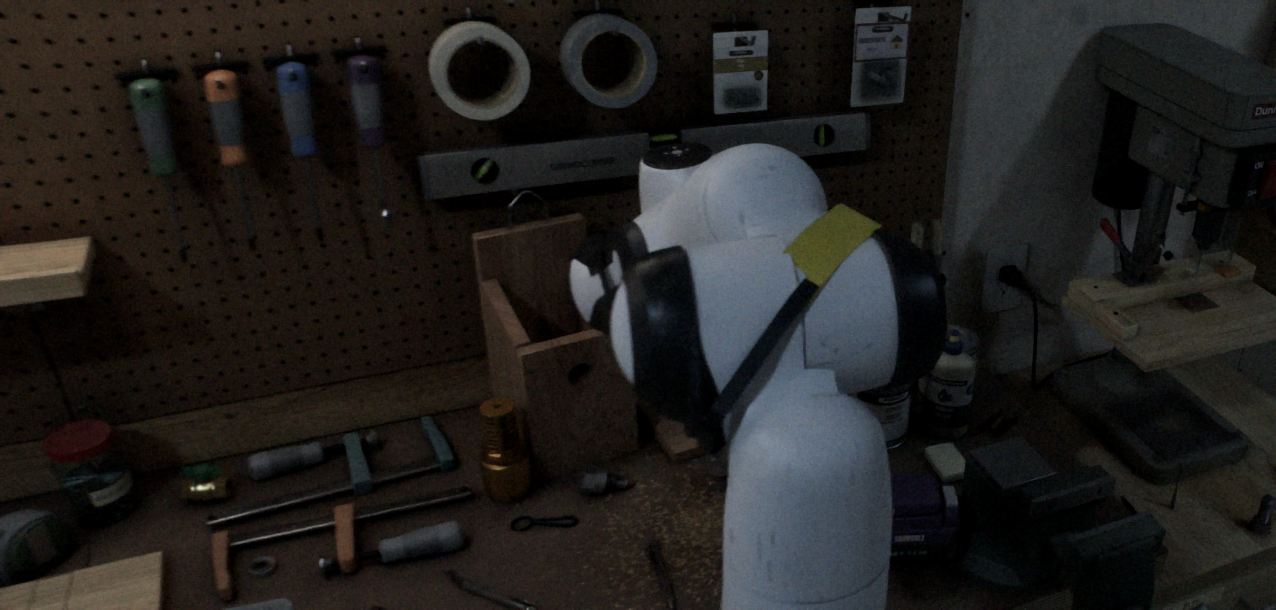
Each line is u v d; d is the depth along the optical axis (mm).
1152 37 1760
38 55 1077
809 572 661
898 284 698
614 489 1406
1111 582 1164
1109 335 1697
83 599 1131
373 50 1240
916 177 1721
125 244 1201
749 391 666
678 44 1428
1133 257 1796
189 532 1262
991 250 1910
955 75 1665
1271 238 2096
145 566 1182
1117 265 2098
